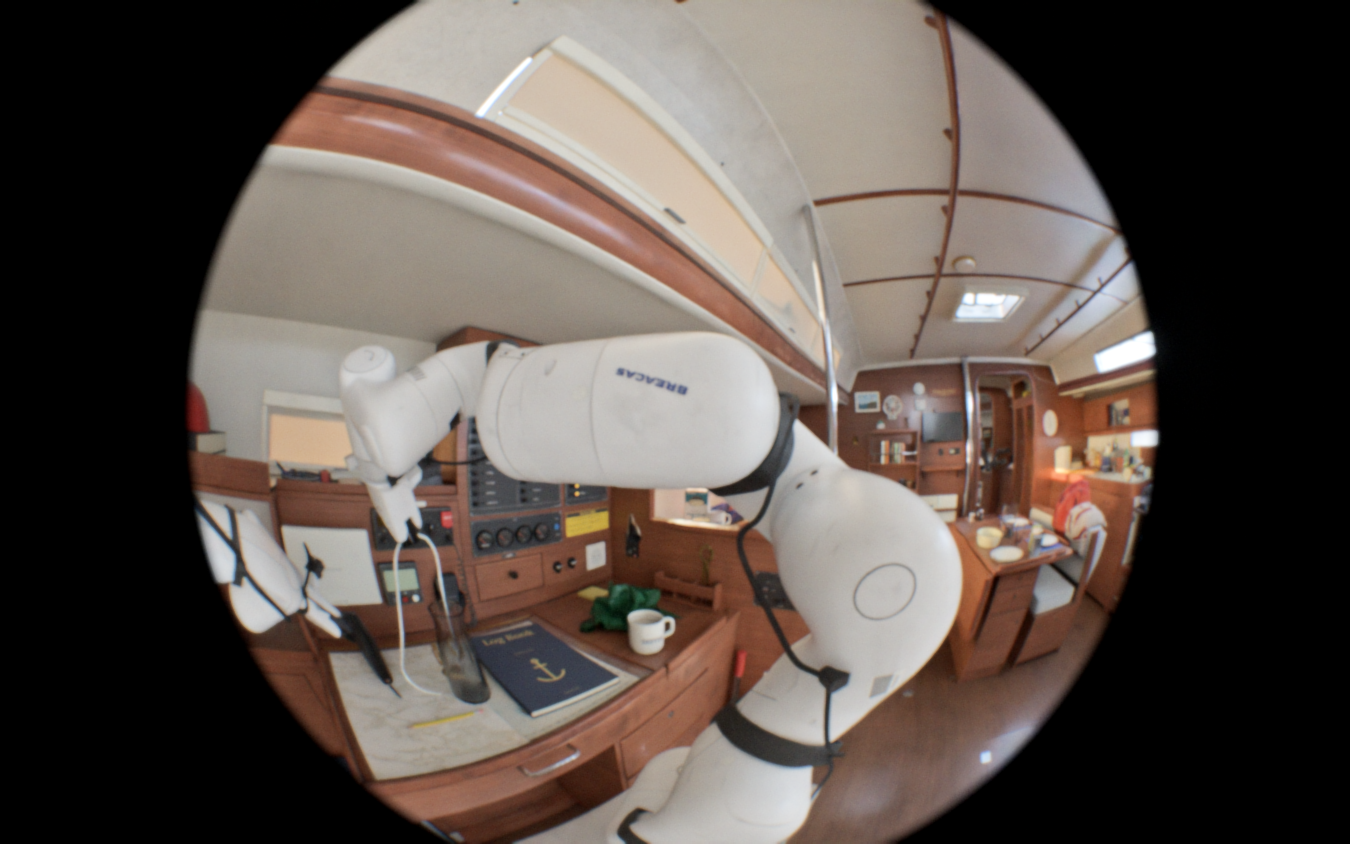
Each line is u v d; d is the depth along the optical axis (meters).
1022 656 0.532
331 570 0.348
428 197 0.254
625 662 0.620
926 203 0.745
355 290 0.425
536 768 0.259
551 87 0.287
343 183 0.158
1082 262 0.401
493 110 0.249
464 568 0.696
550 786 0.486
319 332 0.512
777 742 0.122
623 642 0.712
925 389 2.670
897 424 2.812
